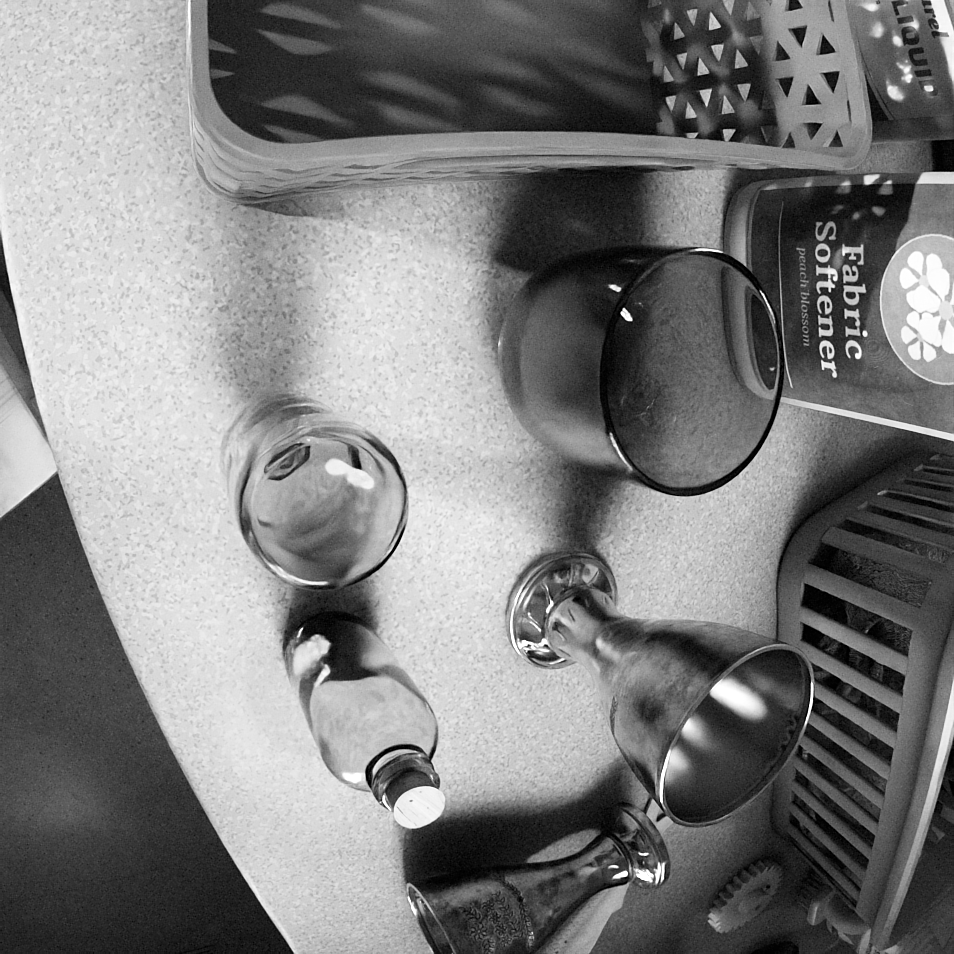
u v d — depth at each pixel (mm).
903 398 237
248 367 239
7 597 986
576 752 340
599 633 268
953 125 258
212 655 254
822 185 256
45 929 1094
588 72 260
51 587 1019
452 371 271
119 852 1146
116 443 225
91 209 204
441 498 280
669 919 422
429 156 142
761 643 205
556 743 333
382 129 233
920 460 392
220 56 203
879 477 388
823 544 382
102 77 193
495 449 286
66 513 1011
